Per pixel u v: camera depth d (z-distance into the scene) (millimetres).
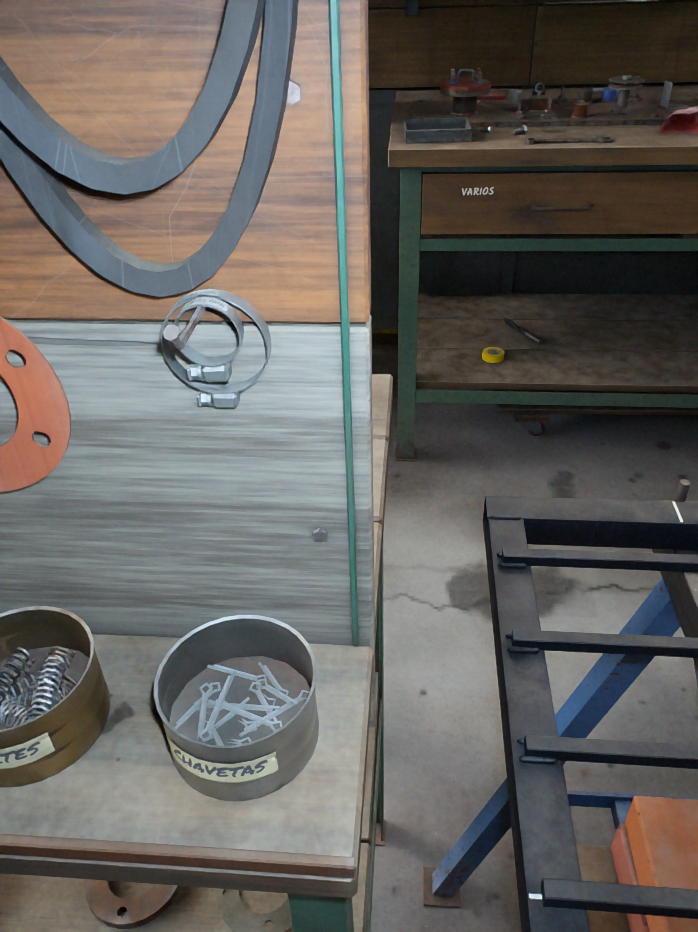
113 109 332
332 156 336
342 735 467
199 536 479
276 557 484
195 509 466
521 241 1821
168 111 331
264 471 444
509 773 586
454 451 2260
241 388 399
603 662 910
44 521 482
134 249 370
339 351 393
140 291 362
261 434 428
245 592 506
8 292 389
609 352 2186
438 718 1515
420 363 2165
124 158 319
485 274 2574
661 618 830
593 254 2504
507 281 2569
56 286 385
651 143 1665
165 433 433
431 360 2178
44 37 318
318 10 304
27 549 498
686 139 1682
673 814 897
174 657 459
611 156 1665
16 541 495
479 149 1678
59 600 526
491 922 1211
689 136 1703
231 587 504
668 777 1402
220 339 395
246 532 474
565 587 1797
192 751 412
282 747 419
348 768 449
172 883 418
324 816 426
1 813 433
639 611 864
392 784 1404
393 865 1286
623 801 1061
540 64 2167
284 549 479
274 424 424
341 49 311
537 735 590
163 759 458
